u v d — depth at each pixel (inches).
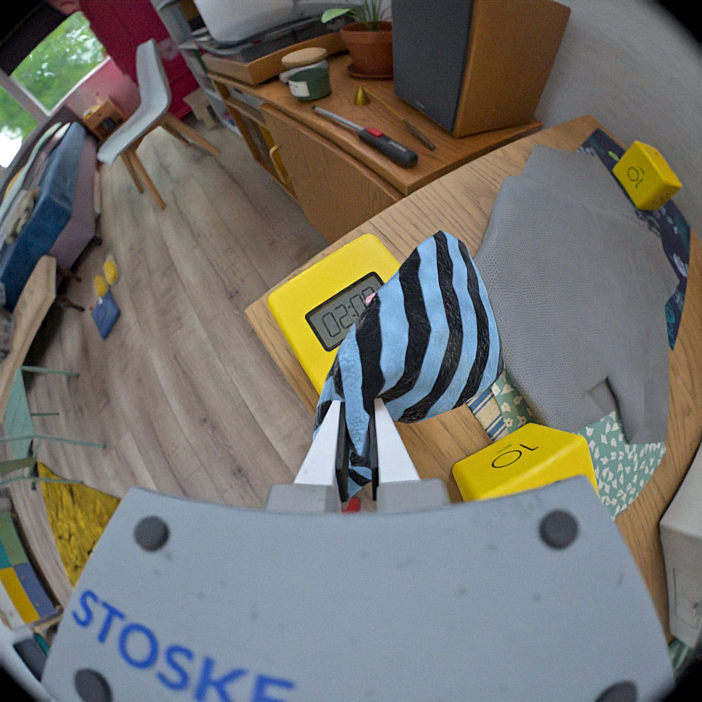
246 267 42.16
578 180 7.54
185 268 44.02
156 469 37.87
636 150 5.27
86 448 40.61
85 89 38.51
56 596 33.33
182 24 18.66
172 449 38.15
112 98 53.13
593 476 3.61
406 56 9.63
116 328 44.24
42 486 40.74
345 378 3.34
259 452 36.58
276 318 5.14
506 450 5.41
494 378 3.90
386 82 14.64
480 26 5.00
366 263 5.06
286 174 37.07
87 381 43.34
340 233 26.80
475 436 6.68
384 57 12.53
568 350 6.56
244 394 38.34
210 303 41.81
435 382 3.52
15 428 24.86
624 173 6.74
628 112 6.21
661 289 6.24
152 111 34.83
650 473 5.31
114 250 49.08
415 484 2.13
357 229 8.15
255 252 42.49
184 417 38.85
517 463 4.50
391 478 2.36
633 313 6.36
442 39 6.86
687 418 5.27
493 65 7.36
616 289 6.51
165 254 45.57
